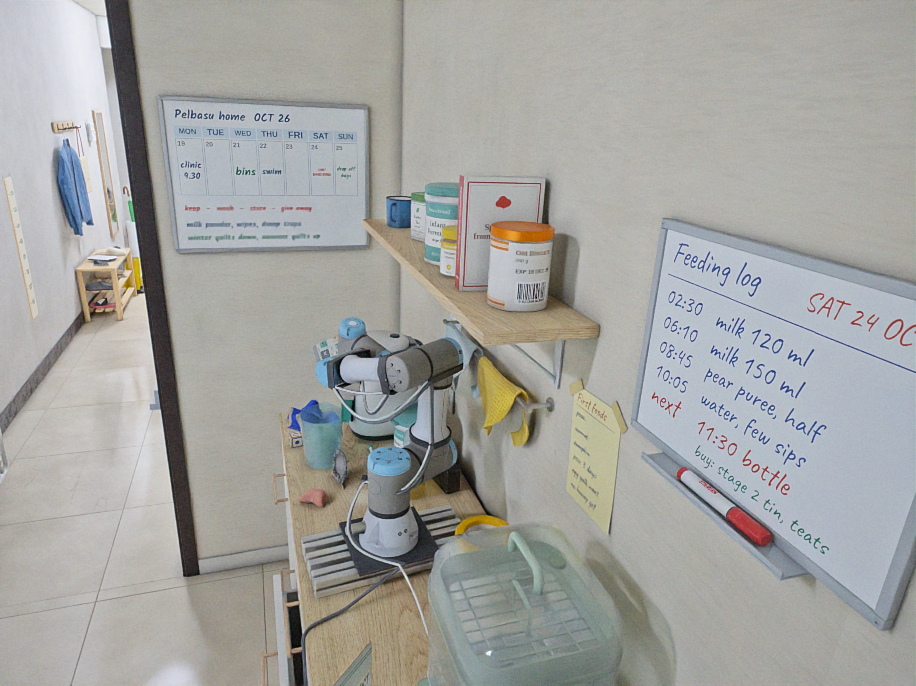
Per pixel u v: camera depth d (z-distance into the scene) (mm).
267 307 2199
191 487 2340
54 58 4915
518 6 1186
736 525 672
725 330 705
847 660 594
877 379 535
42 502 2863
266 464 2405
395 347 1776
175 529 2724
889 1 513
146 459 3246
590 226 990
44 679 1993
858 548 563
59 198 4783
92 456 3250
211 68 1895
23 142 4094
